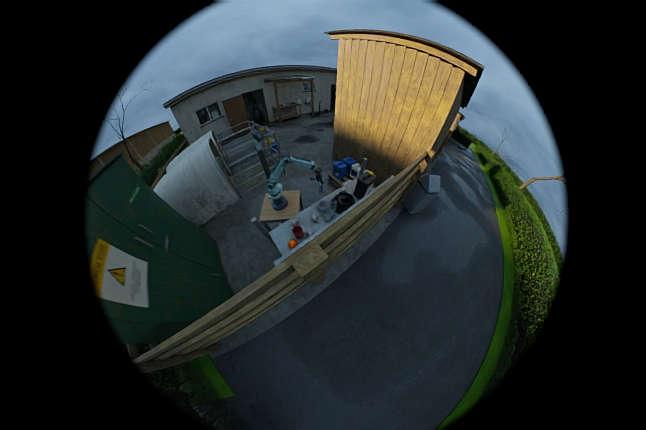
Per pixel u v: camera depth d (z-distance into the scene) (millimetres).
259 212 2031
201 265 975
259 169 2764
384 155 1869
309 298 1335
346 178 2333
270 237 1010
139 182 350
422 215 2062
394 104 1167
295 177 2550
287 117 5365
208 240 1408
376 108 1405
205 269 1008
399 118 1261
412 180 1568
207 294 801
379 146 1833
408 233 1844
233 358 736
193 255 922
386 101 1214
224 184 1768
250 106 6136
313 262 411
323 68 3999
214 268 1195
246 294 378
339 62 1128
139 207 342
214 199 1784
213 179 1567
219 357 681
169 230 685
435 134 1017
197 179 1351
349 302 1310
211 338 512
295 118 5784
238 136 4538
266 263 1555
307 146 3418
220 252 1579
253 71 2585
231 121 3759
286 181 2479
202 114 4160
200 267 940
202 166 1322
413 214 2069
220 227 1833
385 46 570
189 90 1504
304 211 1131
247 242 1711
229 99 2995
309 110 6120
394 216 2032
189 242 952
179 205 1282
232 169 2865
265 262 1562
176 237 760
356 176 2220
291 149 3321
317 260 415
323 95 5738
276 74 3388
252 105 6173
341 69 1223
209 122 3160
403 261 1584
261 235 1789
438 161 3659
